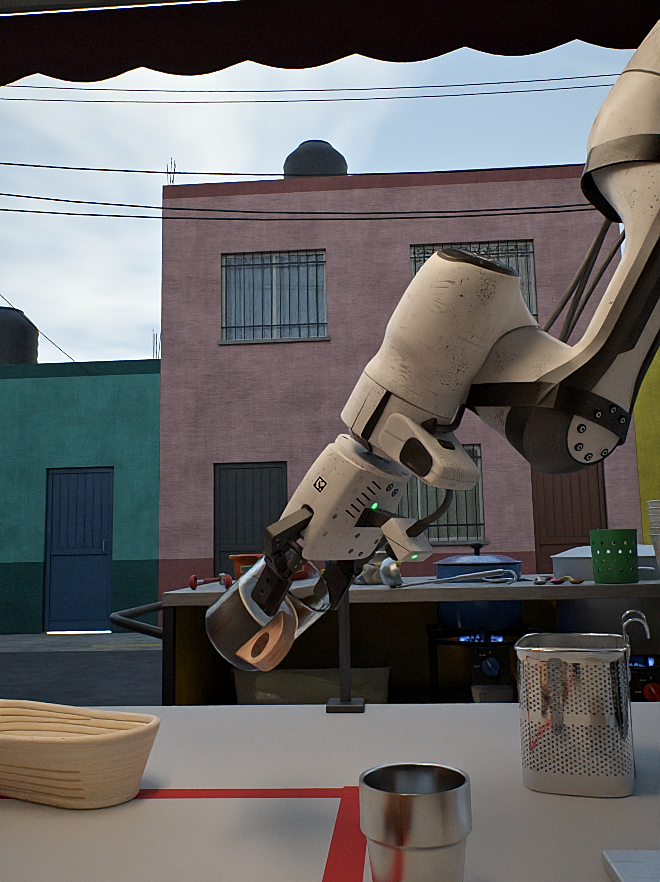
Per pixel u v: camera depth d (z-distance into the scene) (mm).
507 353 658
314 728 1131
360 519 686
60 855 676
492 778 870
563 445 609
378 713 1223
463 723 1142
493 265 624
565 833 701
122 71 1818
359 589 1740
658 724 1109
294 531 667
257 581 709
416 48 1773
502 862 640
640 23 1745
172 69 1806
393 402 641
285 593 690
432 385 639
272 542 655
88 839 712
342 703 1247
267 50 1797
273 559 666
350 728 1126
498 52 1761
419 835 522
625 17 1749
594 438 611
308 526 672
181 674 1883
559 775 809
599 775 798
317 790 840
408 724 1143
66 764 784
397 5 1792
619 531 1743
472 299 618
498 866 632
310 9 1804
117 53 1825
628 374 615
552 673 824
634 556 1748
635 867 590
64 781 790
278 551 667
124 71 1818
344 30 1792
